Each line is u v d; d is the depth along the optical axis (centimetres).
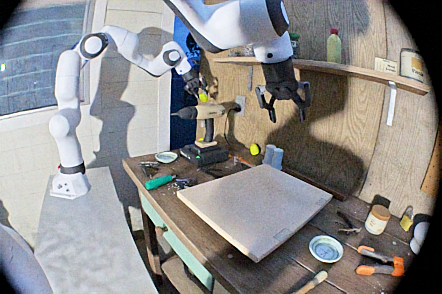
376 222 44.3
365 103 59.4
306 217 47.2
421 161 42.2
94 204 77.8
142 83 121.6
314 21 67.4
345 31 57.8
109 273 47.5
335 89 68.9
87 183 86.6
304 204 52.8
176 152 103.3
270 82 44.7
